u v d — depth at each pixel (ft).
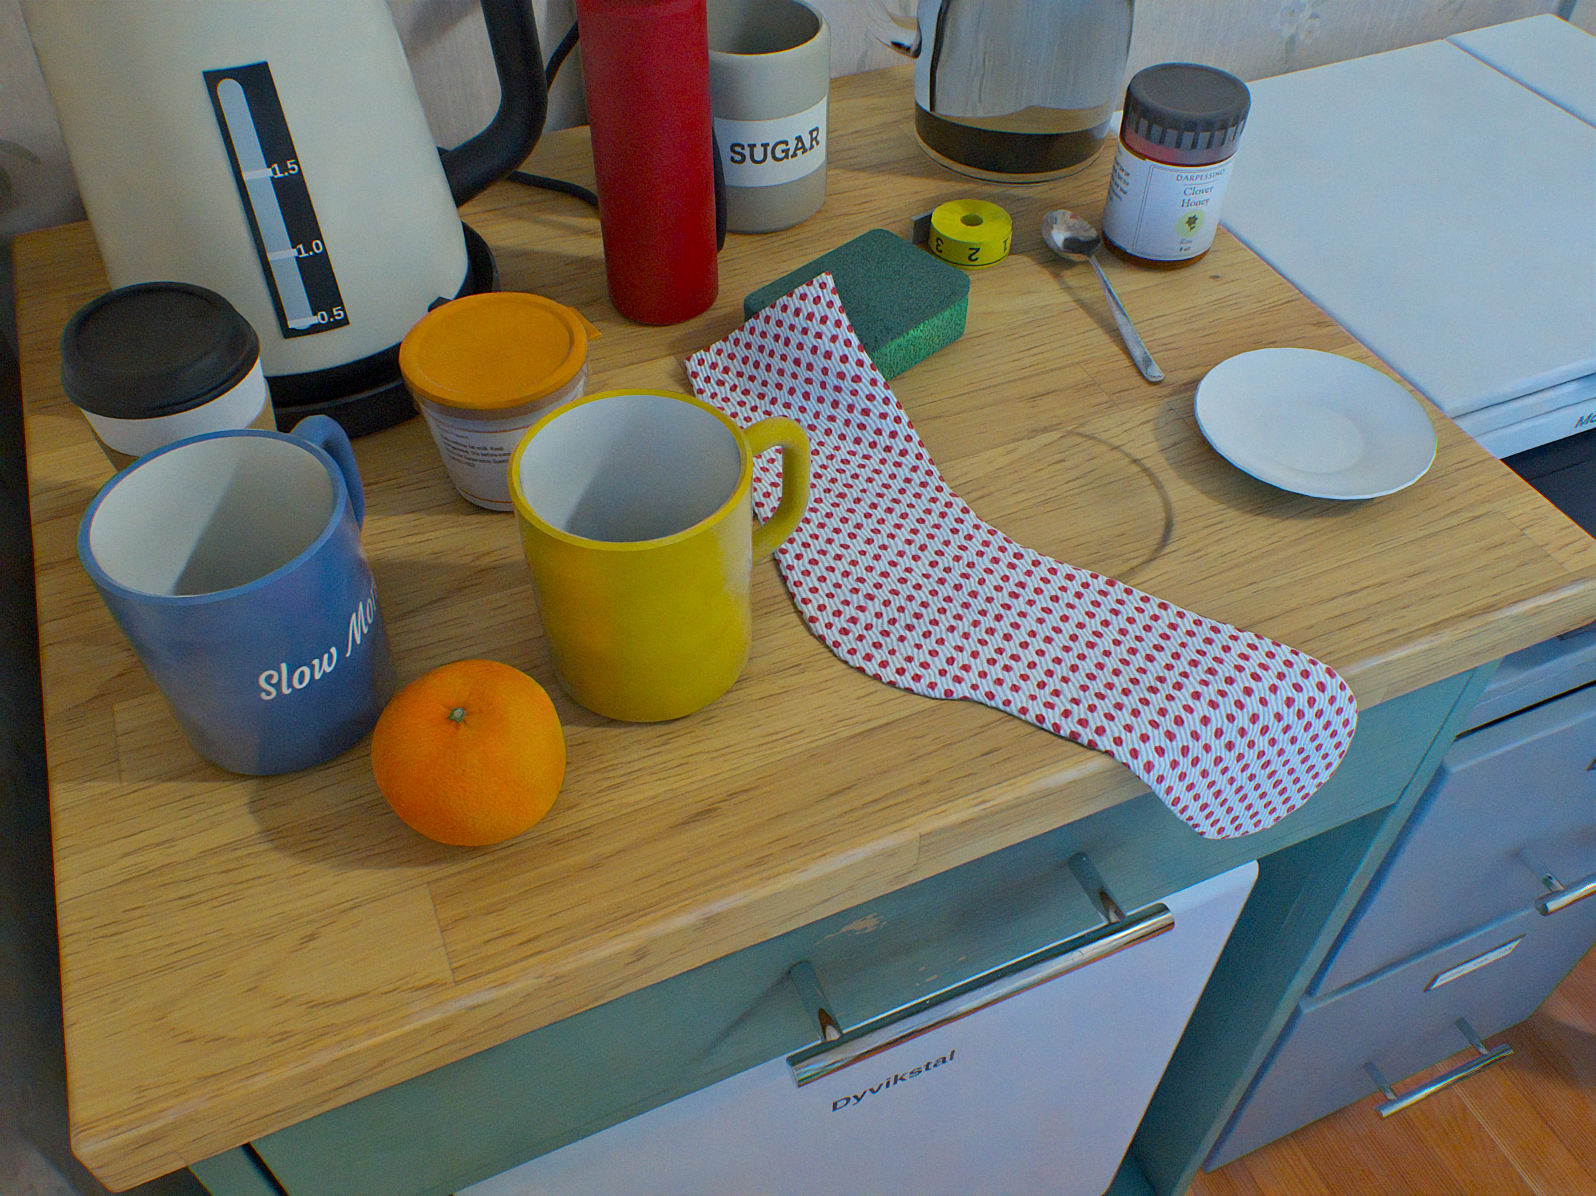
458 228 2.047
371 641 1.540
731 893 1.465
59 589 1.763
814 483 1.906
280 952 1.412
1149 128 2.131
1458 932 3.246
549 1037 1.615
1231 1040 3.035
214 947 1.415
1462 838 2.769
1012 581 1.775
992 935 1.943
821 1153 2.443
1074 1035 2.568
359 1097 1.414
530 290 2.238
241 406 1.598
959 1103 2.565
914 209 2.424
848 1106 2.339
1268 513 1.887
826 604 1.746
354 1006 1.372
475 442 1.751
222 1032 1.352
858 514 1.863
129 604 1.343
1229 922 2.489
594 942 1.423
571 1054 1.667
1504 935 3.440
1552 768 2.696
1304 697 1.663
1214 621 1.735
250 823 1.520
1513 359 2.298
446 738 1.416
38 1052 1.573
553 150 2.553
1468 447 1.988
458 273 2.041
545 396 1.714
